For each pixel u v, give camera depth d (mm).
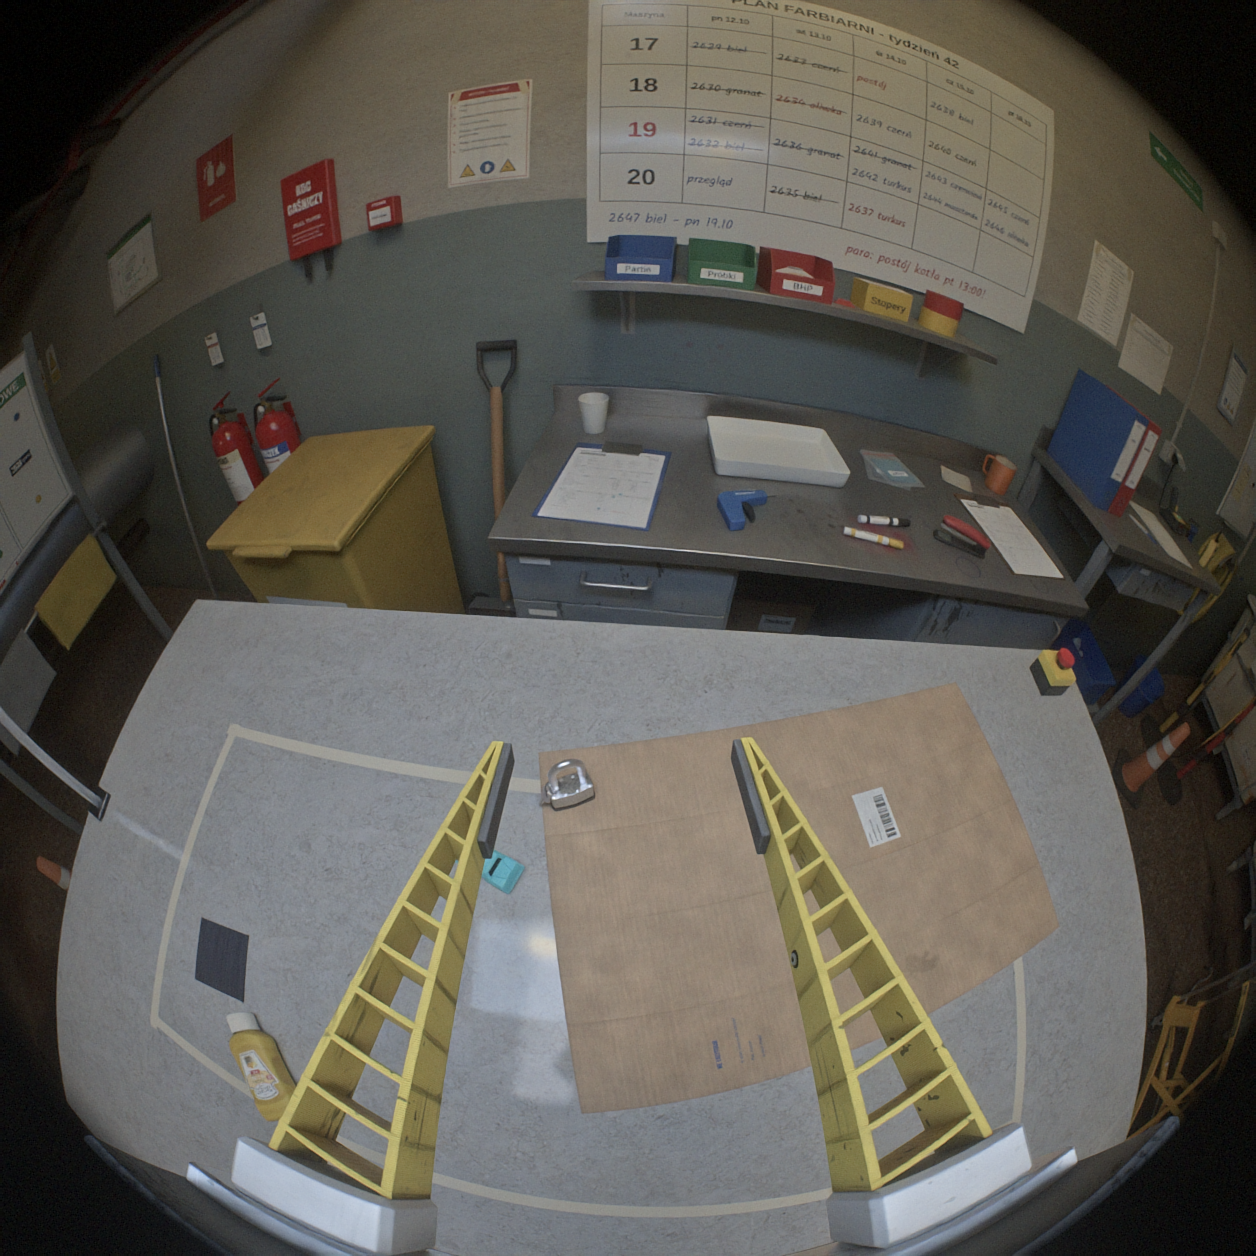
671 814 550
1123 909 359
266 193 667
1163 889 886
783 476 1007
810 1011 57
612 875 499
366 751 593
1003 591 807
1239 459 627
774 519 920
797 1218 183
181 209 583
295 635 729
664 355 1116
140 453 1283
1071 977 322
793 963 67
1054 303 716
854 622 1335
